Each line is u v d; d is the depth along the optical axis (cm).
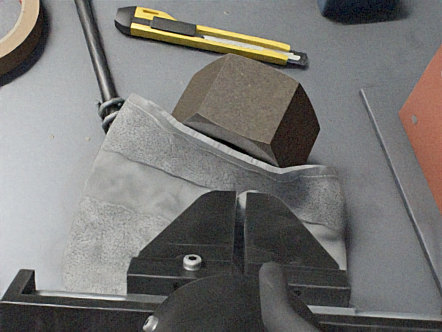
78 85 46.1
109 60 47.2
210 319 18.5
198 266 22.5
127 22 47.5
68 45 47.5
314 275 22.5
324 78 48.0
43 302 21.4
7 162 43.2
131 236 39.1
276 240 26.0
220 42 47.5
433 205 43.7
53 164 43.4
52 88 45.9
